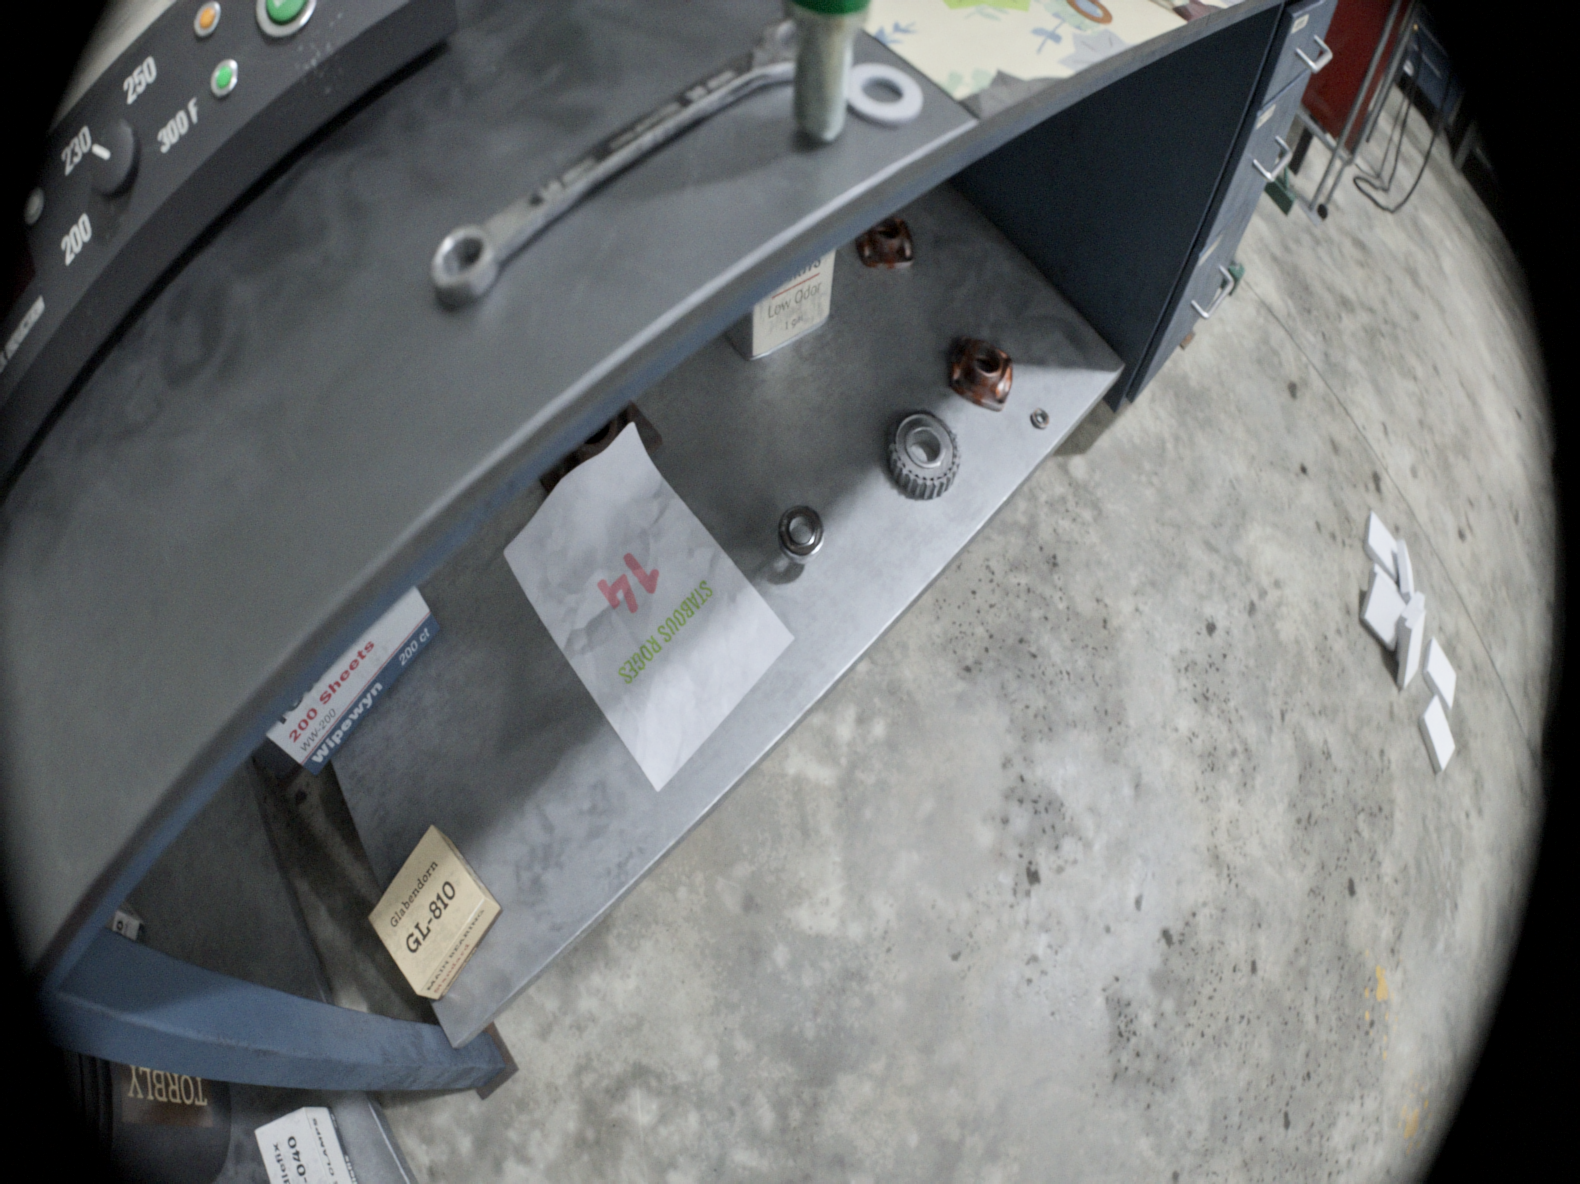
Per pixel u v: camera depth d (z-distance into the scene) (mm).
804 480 1062
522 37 322
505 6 338
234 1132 669
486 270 244
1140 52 362
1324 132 2042
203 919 778
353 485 219
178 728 184
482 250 253
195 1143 582
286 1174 606
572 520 1010
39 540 208
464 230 249
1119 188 1015
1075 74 328
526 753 905
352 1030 540
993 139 377
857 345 1159
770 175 275
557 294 249
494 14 335
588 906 838
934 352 1160
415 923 746
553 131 287
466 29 330
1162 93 854
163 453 225
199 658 193
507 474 232
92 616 196
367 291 252
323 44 263
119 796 172
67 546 208
